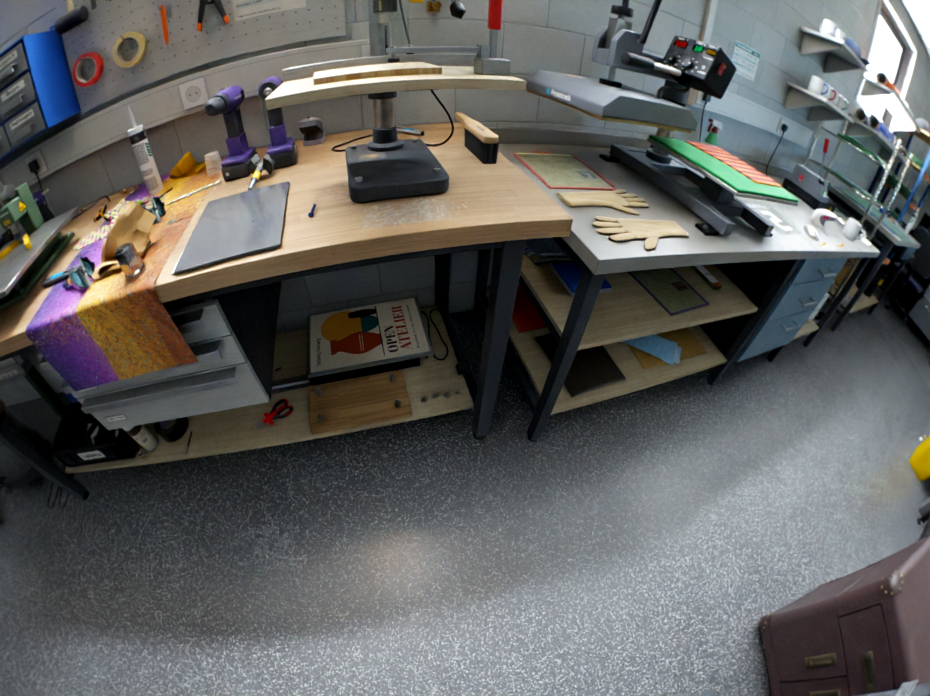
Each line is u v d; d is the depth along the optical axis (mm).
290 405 1207
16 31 305
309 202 675
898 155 1180
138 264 517
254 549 1030
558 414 1418
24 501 942
